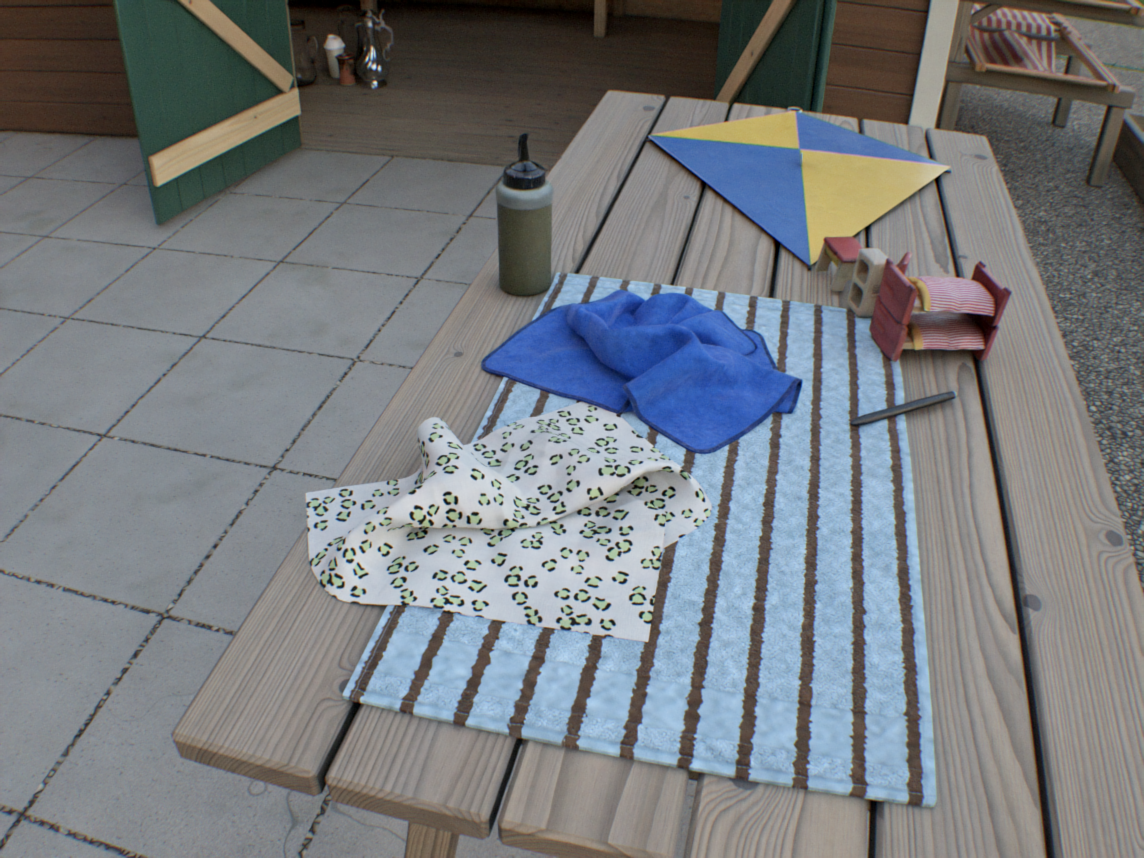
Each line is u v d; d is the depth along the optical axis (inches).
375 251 115.45
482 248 116.35
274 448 84.14
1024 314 44.84
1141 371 97.35
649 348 38.04
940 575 30.59
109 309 103.99
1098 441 87.02
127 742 58.89
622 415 37.22
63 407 88.66
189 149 120.48
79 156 143.66
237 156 130.59
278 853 53.26
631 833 23.20
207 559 72.86
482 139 147.16
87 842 52.92
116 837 53.32
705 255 48.81
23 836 52.78
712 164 58.14
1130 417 90.34
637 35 202.10
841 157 59.87
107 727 59.73
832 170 58.02
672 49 193.24
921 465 35.25
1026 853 22.46
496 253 48.56
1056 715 25.94
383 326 101.33
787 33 96.96
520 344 41.06
